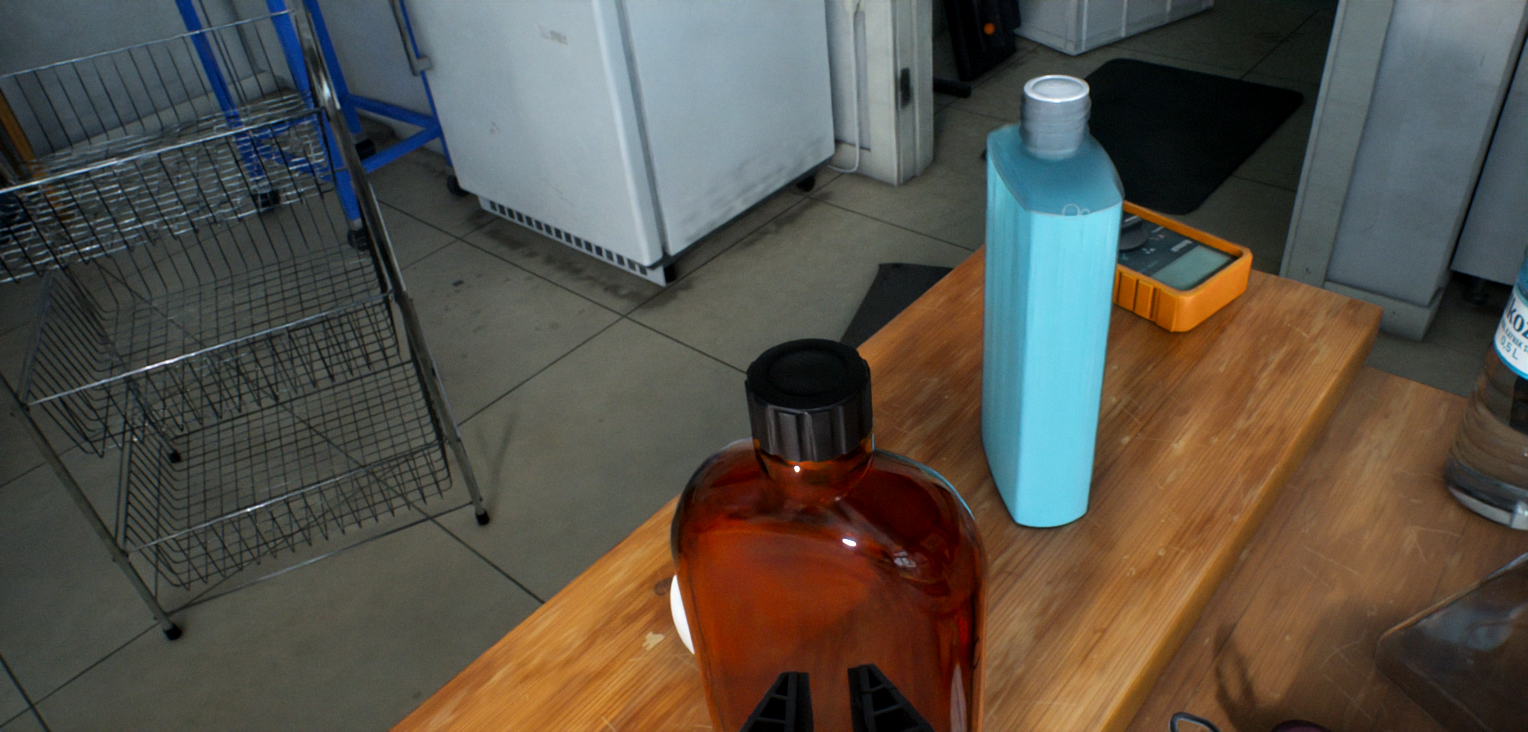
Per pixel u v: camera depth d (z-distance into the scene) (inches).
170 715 58.18
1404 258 72.73
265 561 67.39
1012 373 18.21
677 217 86.02
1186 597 18.13
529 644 18.59
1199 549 18.95
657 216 84.77
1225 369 22.92
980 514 20.15
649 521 20.80
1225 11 128.83
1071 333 16.93
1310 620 19.11
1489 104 64.45
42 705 59.44
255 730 56.93
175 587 66.16
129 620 64.20
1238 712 17.76
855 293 86.22
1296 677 18.19
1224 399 22.14
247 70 133.68
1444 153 67.59
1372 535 20.57
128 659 61.70
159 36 124.47
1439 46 64.65
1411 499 21.22
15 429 81.42
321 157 118.11
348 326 89.15
